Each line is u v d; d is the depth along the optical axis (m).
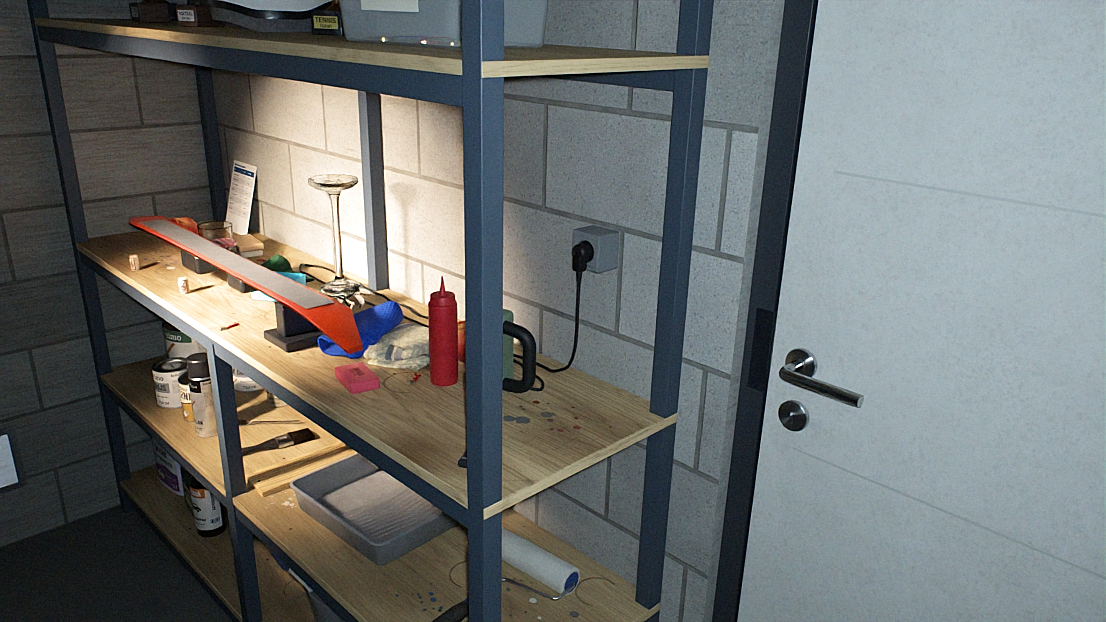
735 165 1.252
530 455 1.295
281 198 2.339
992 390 1.091
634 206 1.414
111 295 2.495
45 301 2.371
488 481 1.145
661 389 1.416
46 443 2.478
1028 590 1.119
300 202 2.264
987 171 1.033
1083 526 1.050
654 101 1.333
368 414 1.409
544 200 1.570
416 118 1.798
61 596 2.276
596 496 1.662
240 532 1.926
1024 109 0.988
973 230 1.062
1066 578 1.079
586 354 1.586
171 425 2.196
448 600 1.581
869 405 1.223
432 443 1.322
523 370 1.473
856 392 1.234
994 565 1.144
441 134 1.749
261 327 1.770
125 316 2.541
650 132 1.353
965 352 1.105
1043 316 1.026
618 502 1.619
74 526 2.577
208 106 2.485
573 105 1.460
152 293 1.955
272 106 2.251
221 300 1.922
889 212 1.134
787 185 1.231
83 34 1.888
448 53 1.083
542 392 1.509
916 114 1.079
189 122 2.519
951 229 1.081
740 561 1.469
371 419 1.393
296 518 1.817
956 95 1.039
